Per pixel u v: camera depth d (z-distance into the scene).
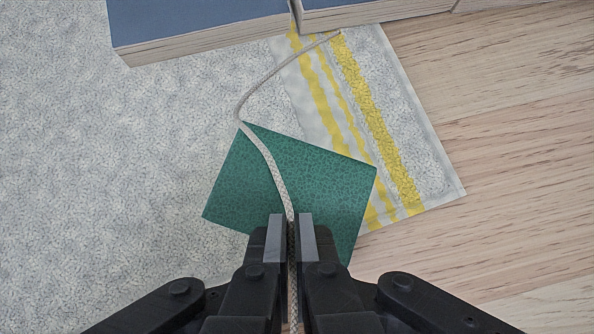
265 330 0.060
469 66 0.209
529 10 0.219
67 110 0.196
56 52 0.206
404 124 0.195
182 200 0.183
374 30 0.210
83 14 0.213
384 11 0.202
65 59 0.205
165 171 0.187
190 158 0.189
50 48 0.207
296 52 0.203
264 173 0.163
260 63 0.204
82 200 0.183
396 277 0.077
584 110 0.202
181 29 0.186
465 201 0.188
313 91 0.200
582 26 0.217
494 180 0.191
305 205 0.159
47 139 0.192
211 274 0.173
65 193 0.184
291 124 0.194
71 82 0.201
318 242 0.107
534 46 0.213
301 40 0.209
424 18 0.218
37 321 0.167
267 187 0.161
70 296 0.170
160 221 0.180
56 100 0.198
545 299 0.175
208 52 0.206
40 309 0.169
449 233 0.183
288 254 0.121
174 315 0.069
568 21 0.217
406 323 0.070
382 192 0.184
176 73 0.203
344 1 0.189
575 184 0.190
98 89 0.200
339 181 0.162
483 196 0.188
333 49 0.207
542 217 0.185
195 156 0.189
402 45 0.213
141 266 0.174
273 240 0.101
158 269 0.174
